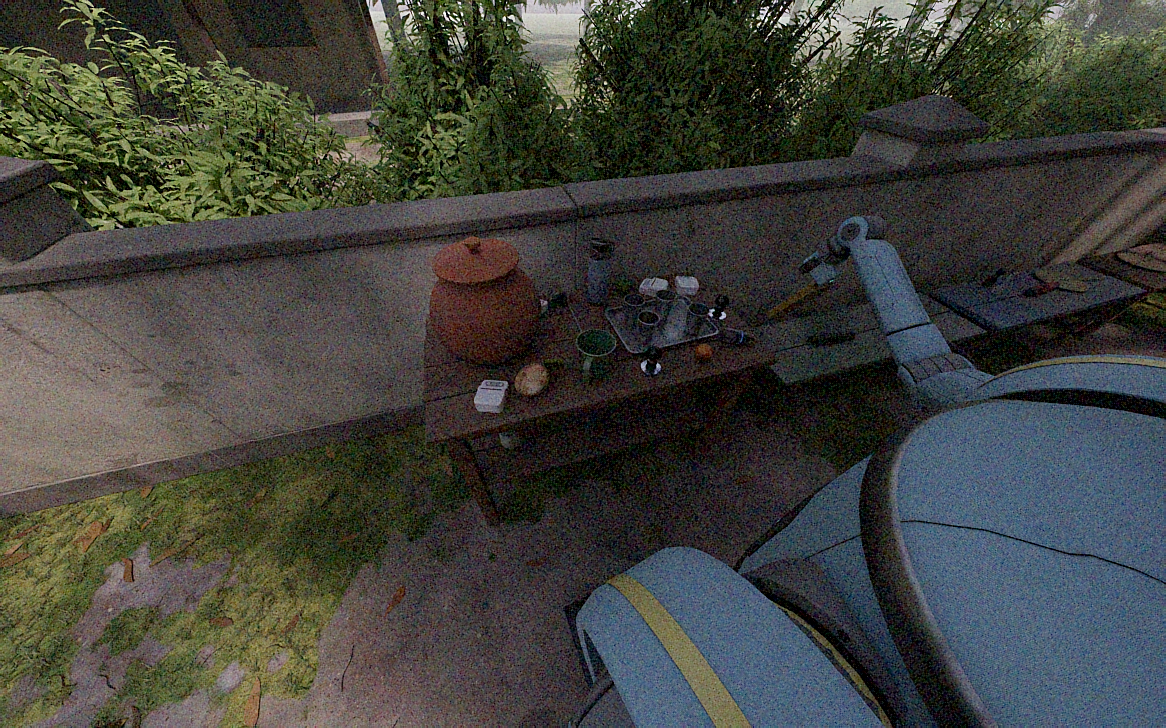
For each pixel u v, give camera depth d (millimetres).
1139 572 136
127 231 1059
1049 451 183
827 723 131
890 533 187
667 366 1098
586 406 994
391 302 1299
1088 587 140
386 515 1499
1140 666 123
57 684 1115
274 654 1173
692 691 143
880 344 1657
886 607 177
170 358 1206
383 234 1107
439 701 1097
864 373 2105
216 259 1022
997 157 1668
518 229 1244
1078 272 2144
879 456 232
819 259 800
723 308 1233
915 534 180
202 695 1102
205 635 1207
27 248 948
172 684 1119
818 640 191
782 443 1770
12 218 930
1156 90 4262
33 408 1191
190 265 1015
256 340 1251
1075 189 2061
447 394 1009
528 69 2111
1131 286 2038
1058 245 2488
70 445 1330
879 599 181
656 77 2911
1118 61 4924
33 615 1242
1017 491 172
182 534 1437
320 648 1186
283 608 1264
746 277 1766
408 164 2684
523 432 1427
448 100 2171
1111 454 174
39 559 1367
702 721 135
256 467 1650
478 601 1284
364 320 1319
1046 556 150
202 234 1050
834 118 3354
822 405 1945
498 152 2025
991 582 152
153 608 1251
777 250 1695
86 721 1059
